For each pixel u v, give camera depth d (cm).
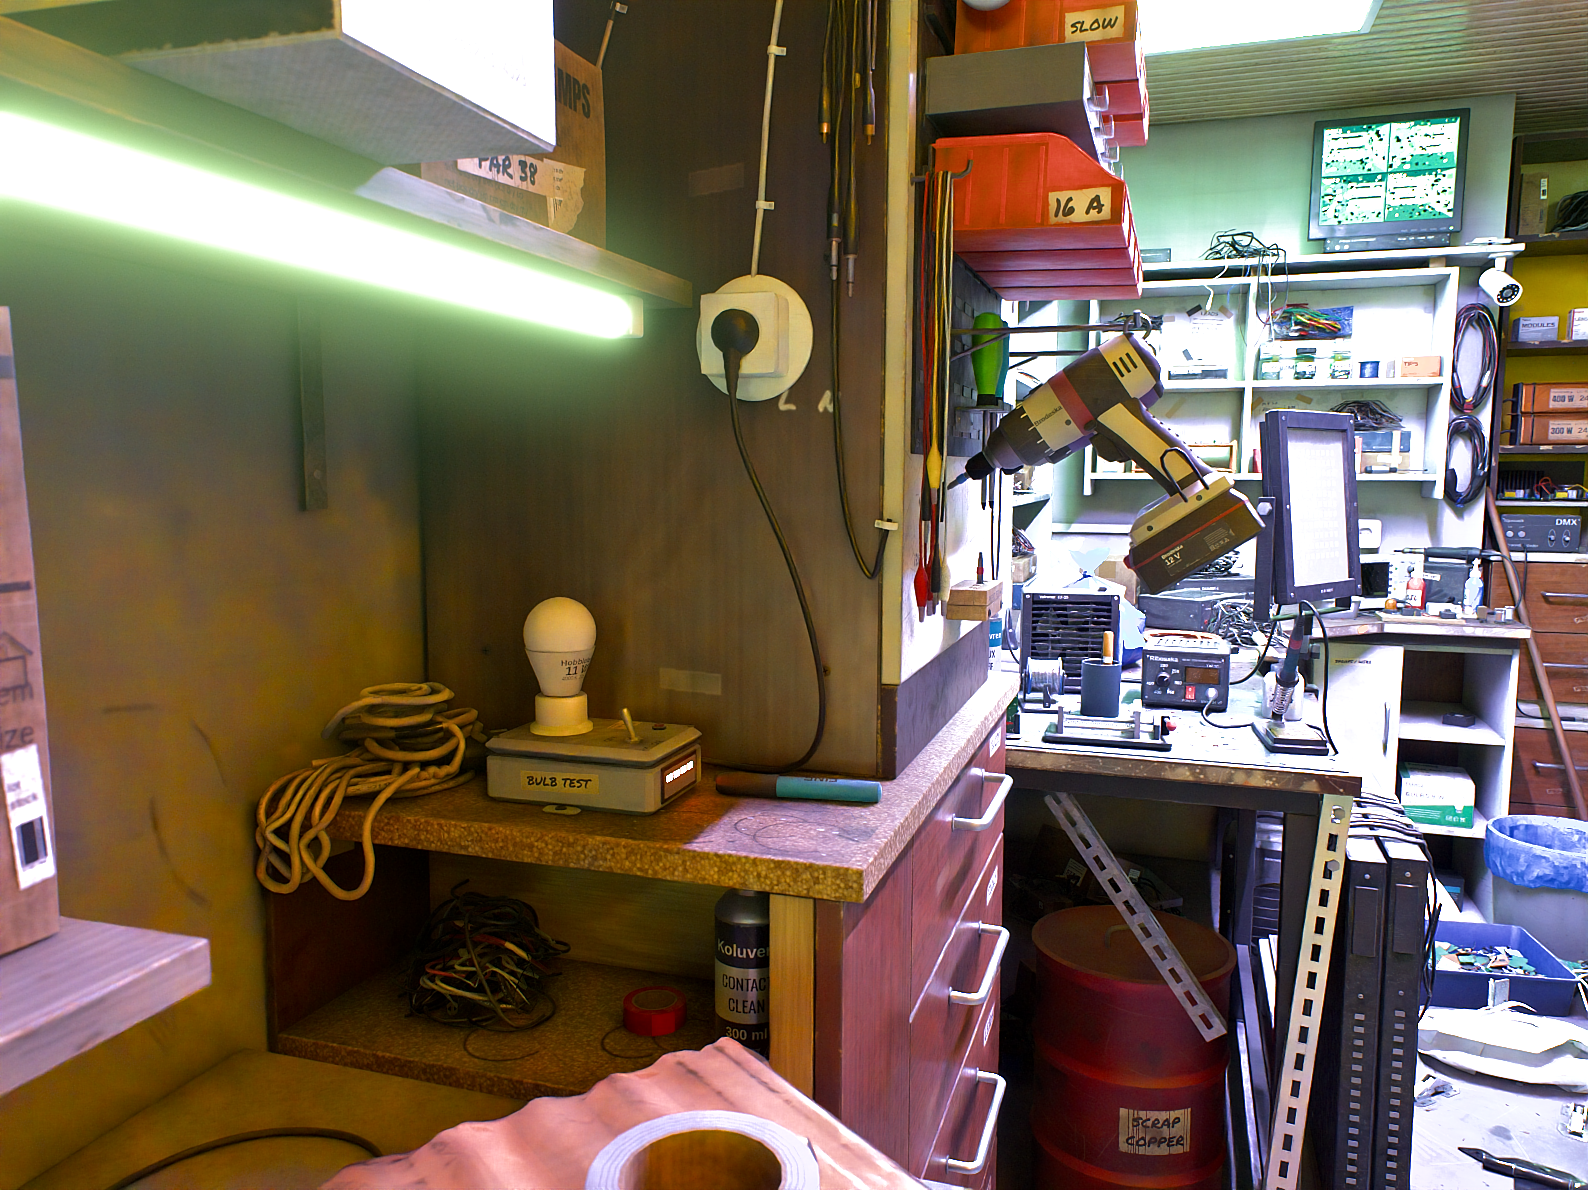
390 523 111.1
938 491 98.5
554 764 93.0
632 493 107.2
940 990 117.7
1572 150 354.9
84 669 80.8
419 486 115.1
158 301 85.4
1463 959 255.6
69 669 79.7
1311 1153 190.5
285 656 98.7
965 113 99.1
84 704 80.9
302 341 97.6
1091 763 161.2
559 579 110.6
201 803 90.9
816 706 103.8
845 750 103.3
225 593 92.3
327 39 45.0
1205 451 367.4
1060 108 97.7
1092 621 208.2
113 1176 78.5
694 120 101.7
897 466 99.2
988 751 142.7
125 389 83.0
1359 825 176.7
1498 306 339.3
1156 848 385.4
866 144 97.2
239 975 95.4
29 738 41.7
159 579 86.3
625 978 108.3
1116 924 200.0
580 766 92.3
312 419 99.1
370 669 109.2
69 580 79.5
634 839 85.7
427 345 112.4
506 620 112.8
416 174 74.3
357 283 90.6
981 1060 146.7
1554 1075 207.5
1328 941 156.1
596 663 110.2
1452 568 330.6
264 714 96.7
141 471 84.5
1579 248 358.8
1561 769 348.3
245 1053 94.6
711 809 93.3
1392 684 307.2
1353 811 182.4
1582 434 351.0
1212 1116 183.2
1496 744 303.2
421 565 115.9
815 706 103.8
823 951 81.6
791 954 82.3
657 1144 56.5
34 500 76.9
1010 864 376.5
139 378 84.1
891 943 95.6
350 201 62.5
